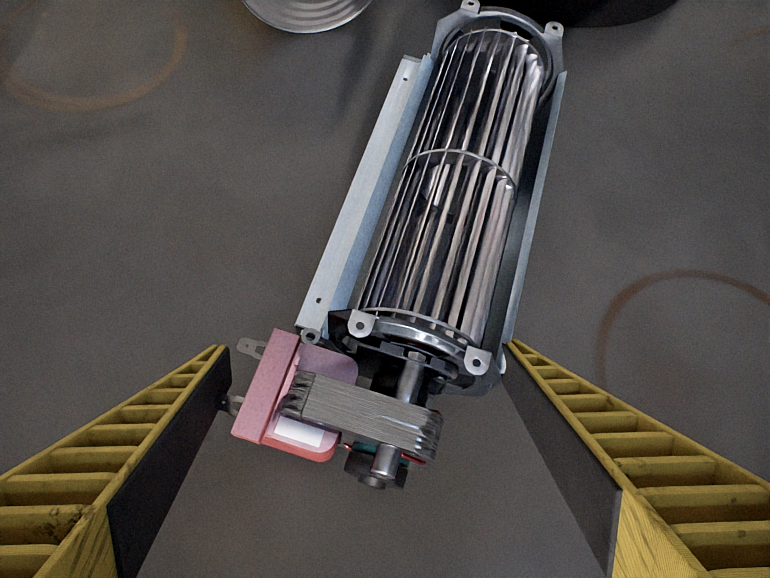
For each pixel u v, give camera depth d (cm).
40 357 19.3
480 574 17.6
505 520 18.4
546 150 19.6
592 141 25.9
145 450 10.2
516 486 18.9
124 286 20.7
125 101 24.4
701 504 8.8
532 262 22.8
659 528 7.9
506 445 19.5
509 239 20.5
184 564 17.0
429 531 18.1
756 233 24.5
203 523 17.5
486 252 16.7
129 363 19.5
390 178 20.0
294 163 23.8
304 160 23.9
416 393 14.7
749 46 29.8
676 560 7.4
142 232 21.7
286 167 23.7
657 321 22.1
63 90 24.3
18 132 23.2
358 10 26.9
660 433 10.7
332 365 15.2
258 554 17.3
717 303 22.8
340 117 25.1
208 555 17.2
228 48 26.3
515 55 20.2
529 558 18.0
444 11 28.8
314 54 26.6
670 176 25.4
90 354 19.5
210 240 21.8
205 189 22.8
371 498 18.3
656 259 23.4
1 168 22.4
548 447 12.3
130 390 19.1
